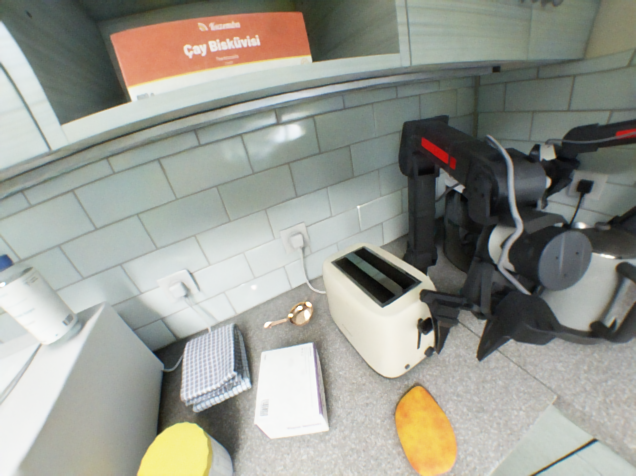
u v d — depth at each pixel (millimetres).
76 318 370
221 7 389
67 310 355
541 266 182
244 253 646
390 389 427
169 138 466
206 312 663
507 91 689
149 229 515
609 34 432
